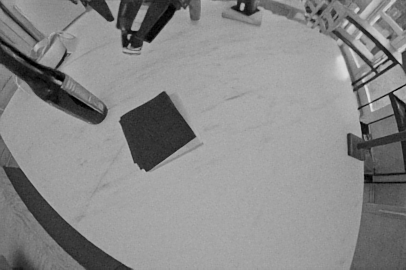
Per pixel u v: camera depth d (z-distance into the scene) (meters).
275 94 0.265
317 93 0.270
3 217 0.109
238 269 0.154
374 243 0.360
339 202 0.183
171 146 0.218
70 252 0.158
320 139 0.230
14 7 0.319
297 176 0.206
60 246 0.155
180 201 0.195
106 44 0.338
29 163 0.203
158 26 0.172
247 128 0.238
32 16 0.474
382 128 0.819
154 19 0.150
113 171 0.209
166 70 0.287
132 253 0.160
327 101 0.263
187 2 0.147
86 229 0.168
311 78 0.287
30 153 0.212
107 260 0.193
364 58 0.880
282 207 0.188
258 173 0.210
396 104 0.515
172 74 0.282
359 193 0.185
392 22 0.707
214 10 0.398
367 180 0.781
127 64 0.299
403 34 0.599
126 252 0.160
